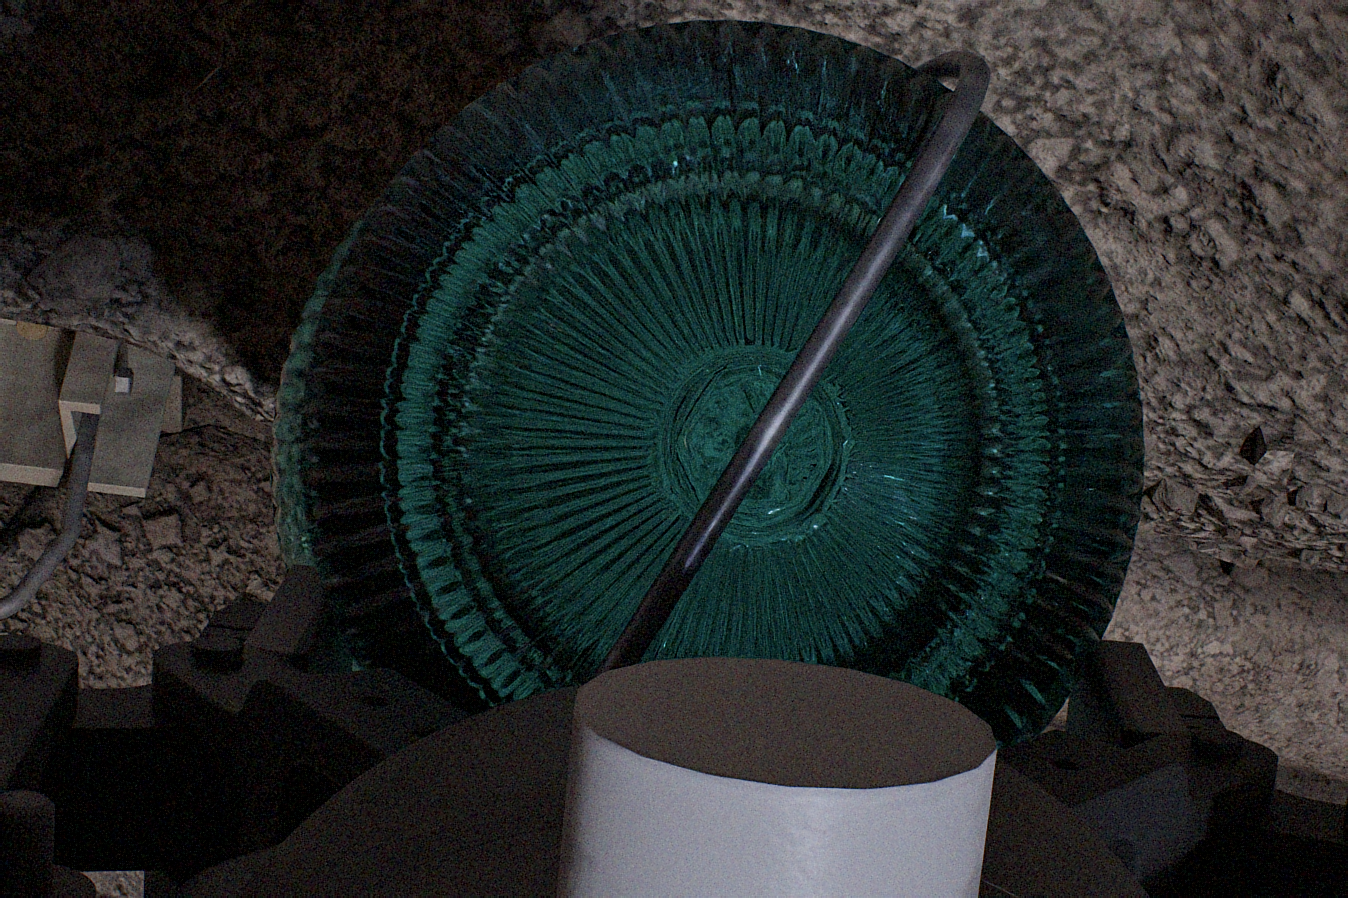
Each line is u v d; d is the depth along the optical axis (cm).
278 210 54.7
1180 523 60.9
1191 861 25.5
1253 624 133.4
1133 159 53.0
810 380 27.5
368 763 22.3
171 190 54.4
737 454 27.4
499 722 17.5
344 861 16.1
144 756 25.2
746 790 11.2
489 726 17.5
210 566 135.2
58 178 54.3
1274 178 51.5
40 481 128.7
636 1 50.9
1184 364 55.6
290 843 17.7
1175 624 132.8
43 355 133.2
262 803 23.9
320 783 23.8
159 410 132.5
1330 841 25.0
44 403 131.0
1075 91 51.9
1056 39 51.1
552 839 15.0
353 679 23.9
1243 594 134.2
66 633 129.2
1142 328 55.5
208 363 57.7
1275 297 53.3
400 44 51.9
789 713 12.2
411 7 51.3
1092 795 22.6
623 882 11.6
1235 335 54.4
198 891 20.5
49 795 25.0
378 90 52.6
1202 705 29.1
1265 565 133.5
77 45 52.0
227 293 56.3
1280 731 137.1
